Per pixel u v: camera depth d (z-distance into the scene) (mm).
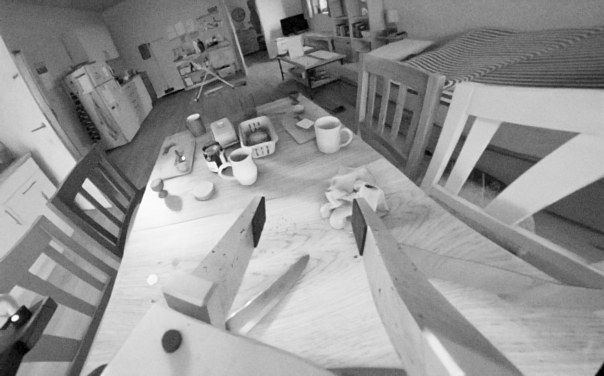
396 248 62
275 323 246
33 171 1381
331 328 214
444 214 275
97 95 2752
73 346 375
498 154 664
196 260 407
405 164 592
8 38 1850
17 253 362
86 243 1429
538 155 581
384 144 729
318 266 310
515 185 311
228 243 91
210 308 56
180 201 603
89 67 2608
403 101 589
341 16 3030
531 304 188
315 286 279
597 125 245
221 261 78
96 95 2751
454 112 370
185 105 3987
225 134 783
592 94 239
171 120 3475
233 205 524
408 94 1116
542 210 651
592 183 537
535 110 272
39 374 706
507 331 179
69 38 2891
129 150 2918
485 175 701
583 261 285
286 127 761
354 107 1938
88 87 2690
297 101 917
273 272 332
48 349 343
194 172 717
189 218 529
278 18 4763
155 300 336
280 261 348
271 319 254
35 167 1414
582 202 561
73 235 1552
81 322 831
